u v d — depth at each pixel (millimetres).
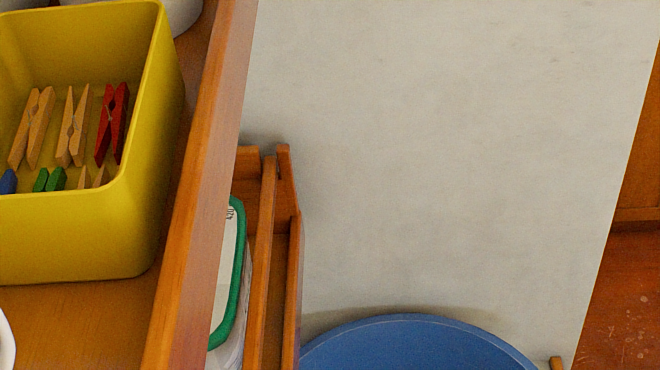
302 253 871
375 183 883
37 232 380
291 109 807
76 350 383
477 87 781
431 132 826
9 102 500
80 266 399
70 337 388
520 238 947
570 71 764
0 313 304
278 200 854
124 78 519
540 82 775
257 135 833
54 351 383
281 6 717
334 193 896
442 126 820
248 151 805
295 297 795
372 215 922
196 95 519
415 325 1028
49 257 394
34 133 483
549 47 744
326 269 997
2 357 319
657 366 2070
